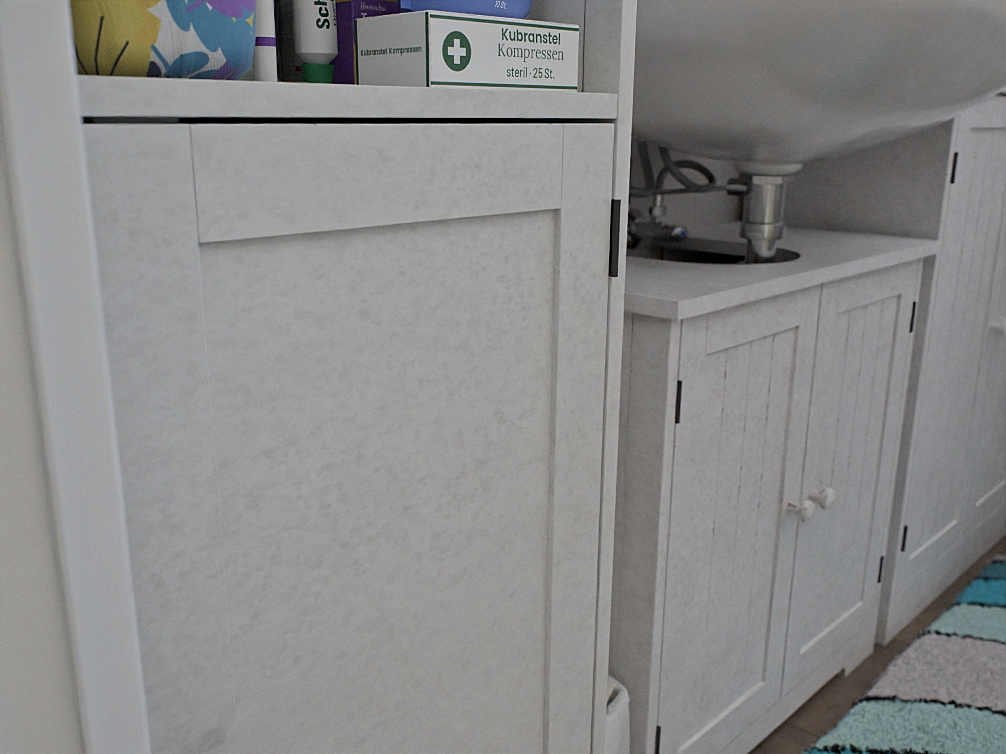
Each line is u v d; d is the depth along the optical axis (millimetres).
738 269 981
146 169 387
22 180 260
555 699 677
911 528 1387
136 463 409
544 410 612
